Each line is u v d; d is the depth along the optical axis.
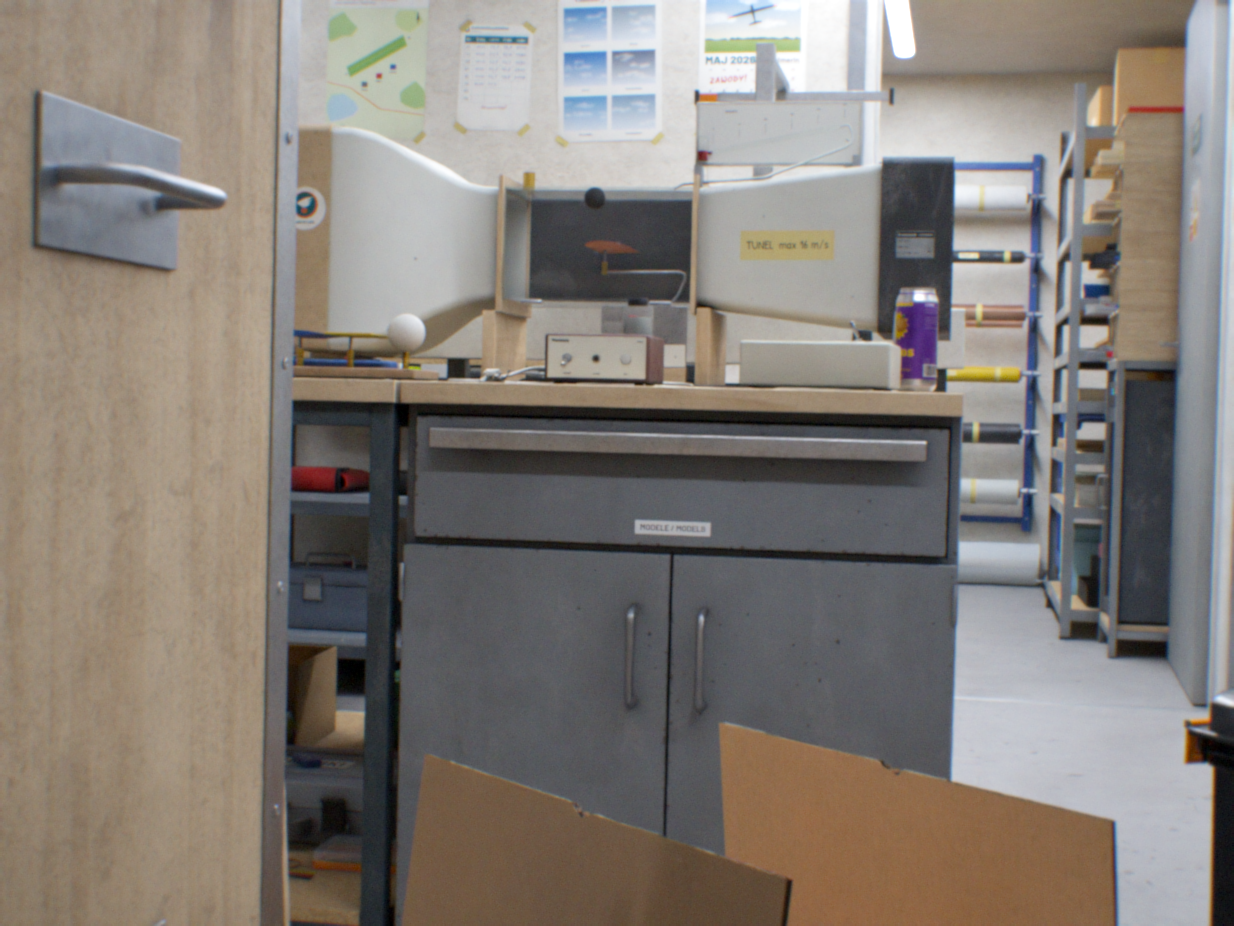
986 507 8.607
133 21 0.924
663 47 5.092
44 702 0.855
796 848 1.480
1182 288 5.764
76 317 0.875
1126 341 5.932
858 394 2.109
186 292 0.997
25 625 0.835
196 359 1.013
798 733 2.142
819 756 1.447
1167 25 7.407
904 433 2.114
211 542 1.041
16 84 0.813
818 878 1.462
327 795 2.560
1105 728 4.605
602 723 2.185
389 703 2.234
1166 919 2.846
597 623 2.184
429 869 1.352
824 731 2.137
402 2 5.227
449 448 2.215
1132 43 7.780
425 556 2.221
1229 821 2.299
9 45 0.806
